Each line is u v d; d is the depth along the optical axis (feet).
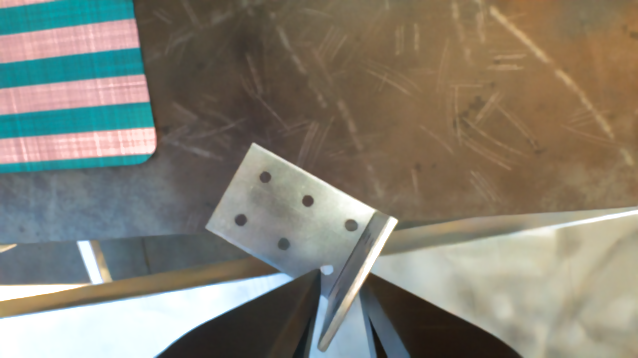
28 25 0.927
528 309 1.078
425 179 0.909
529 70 0.837
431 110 0.876
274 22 0.874
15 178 1.028
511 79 0.844
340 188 0.936
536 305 1.073
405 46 0.854
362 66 0.872
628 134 0.841
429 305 0.338
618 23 0.799
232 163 0.953
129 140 0.959
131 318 1.228
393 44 0.856
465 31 0.835
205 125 0.941
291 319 0.311
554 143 0.862
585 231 1.017
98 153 0.975
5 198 1.045
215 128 0.940
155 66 0.924
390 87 0.875
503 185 0.893
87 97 0.948
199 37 0.899
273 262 0.563
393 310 0.329
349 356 1.170
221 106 0.927
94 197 1.014
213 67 0.910
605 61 0.816
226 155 0.951
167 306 1.204
